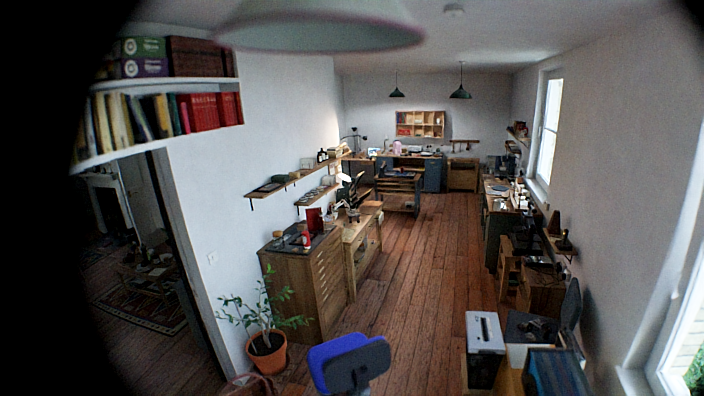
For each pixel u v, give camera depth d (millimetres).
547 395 1380
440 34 2317
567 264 2667
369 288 3663
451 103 6926
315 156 3458
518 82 5780
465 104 6880
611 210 1909
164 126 1415
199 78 1596
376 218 3955
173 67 1431
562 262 2728
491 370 1966
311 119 3305
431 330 3004
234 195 2215
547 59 3649
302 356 2668
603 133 2072
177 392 2180
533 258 2983
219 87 1963
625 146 1755
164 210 1780
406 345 2819
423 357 2683
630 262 1627
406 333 2966
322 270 2665
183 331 2860
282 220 2880
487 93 6712
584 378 1462
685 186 1197
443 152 7363
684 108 1198
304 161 3088
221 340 2139
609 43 1950
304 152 3208
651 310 1412
